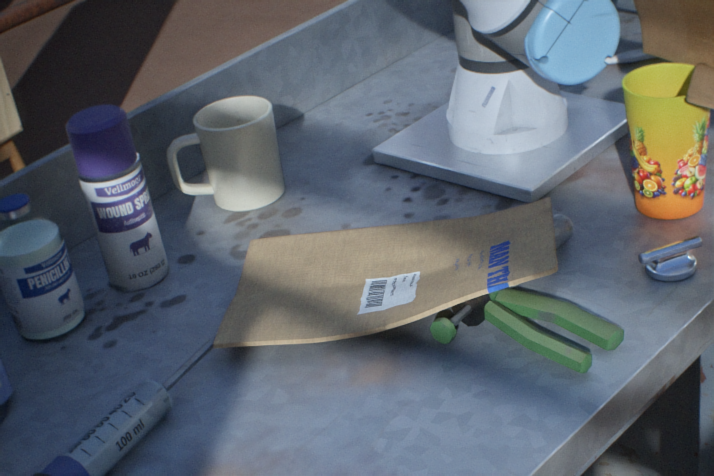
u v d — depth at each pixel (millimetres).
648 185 1141
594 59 1114
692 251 1107
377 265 1145
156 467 952
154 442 979
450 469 907
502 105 1249
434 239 1170
